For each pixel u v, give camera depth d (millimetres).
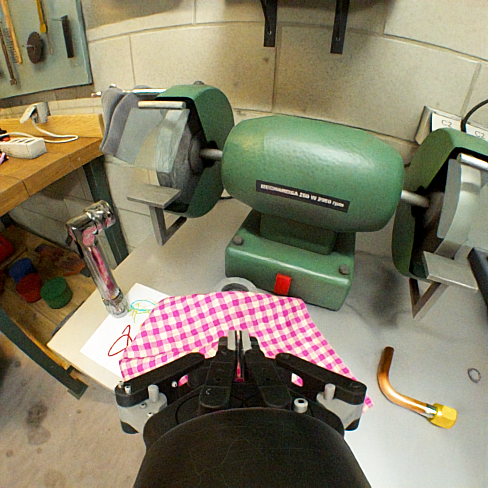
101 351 277
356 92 452
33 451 734
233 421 61
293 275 315
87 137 763
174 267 388
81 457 757
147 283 363
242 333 188
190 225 469
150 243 429
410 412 227
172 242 432
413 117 434
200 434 58
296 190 260
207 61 515
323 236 311
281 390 102
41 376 982
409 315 326
